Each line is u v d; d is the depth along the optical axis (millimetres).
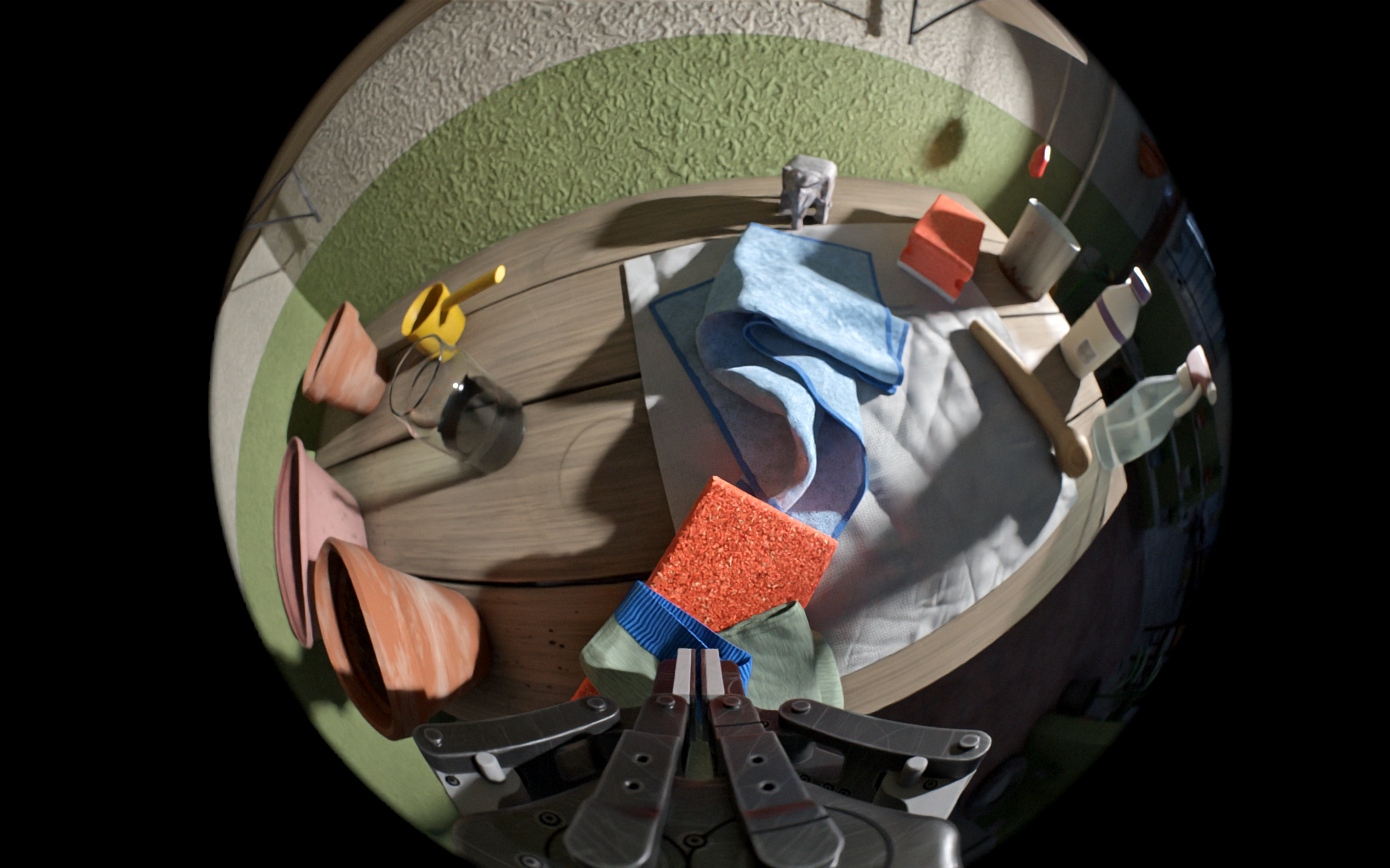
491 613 160
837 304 231
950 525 175
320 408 240
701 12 140
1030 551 157
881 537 177
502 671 141
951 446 197
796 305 220
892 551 173
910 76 200
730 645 112
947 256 222
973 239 234
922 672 136
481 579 171
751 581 132
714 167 339
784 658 113
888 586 164
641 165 315
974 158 306
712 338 219
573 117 230
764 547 138
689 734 60
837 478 191
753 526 142
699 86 232
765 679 109
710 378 223
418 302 231
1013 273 263
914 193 346
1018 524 168
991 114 213
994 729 492
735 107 264
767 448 198
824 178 245
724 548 139
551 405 224
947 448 197
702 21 152
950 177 353
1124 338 128
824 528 177
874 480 192
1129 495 784
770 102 260
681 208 318
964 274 219
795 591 129
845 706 134
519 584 722
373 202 170
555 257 297
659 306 251
